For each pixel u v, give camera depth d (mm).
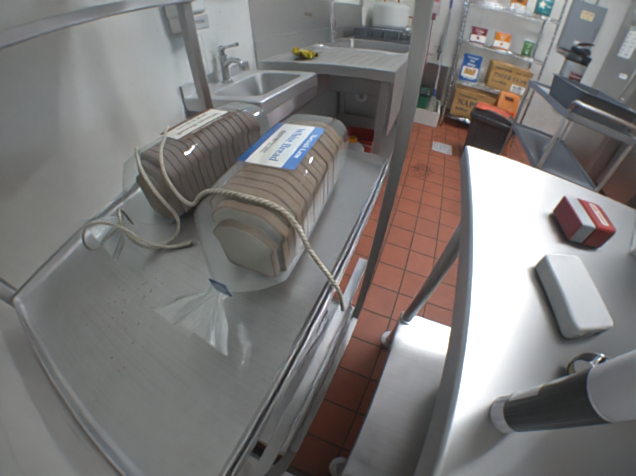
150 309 271
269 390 212
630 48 1070
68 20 217
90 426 165
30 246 450
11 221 393
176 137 343
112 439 165
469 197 318
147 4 310
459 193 1707
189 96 789
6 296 244
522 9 1414
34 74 347
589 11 1222
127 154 666
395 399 652
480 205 302
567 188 331
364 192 410
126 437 169
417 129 2459
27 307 258
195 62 466
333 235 348
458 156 2082
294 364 217
